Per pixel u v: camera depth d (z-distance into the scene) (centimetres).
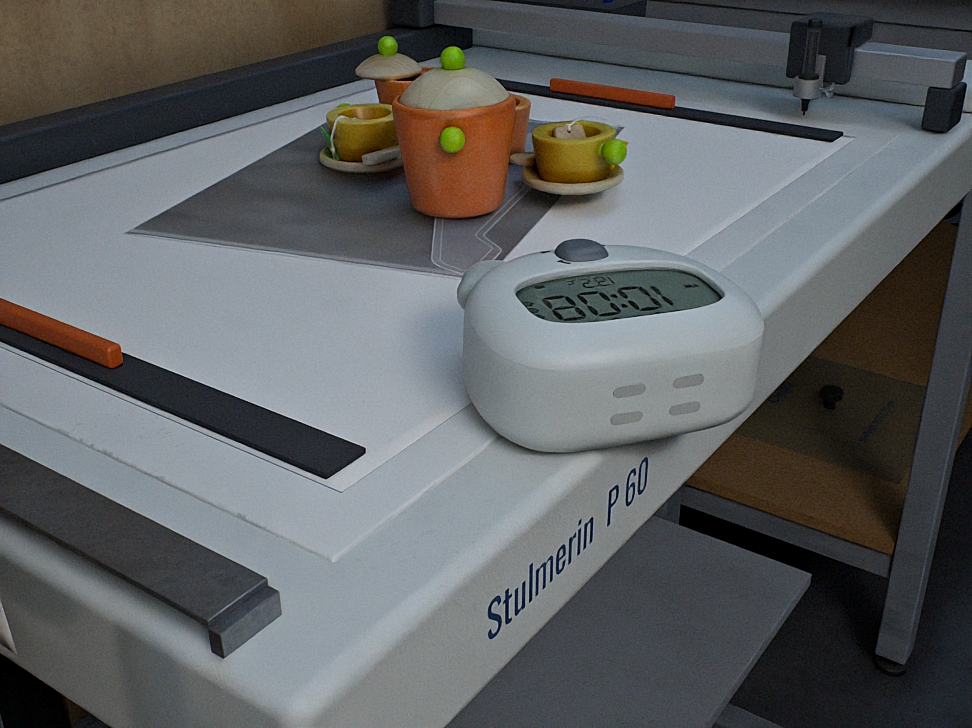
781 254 64.7
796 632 154.3
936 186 83.5
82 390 50.0
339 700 34.2
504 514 41.5
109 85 88.4
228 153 83.0
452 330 55.3
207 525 41.0
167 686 36.6
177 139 86.6
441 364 52.0
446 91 63.6
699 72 105.0
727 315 44.8
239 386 50.2
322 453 44.4
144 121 85.7
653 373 43.4
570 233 67.4
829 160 80.4
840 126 88.6
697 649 105.4
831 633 154.1
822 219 69.9
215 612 34.6
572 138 71.1
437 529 40.7
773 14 124.2
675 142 84.8
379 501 42.0
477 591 39.8
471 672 41.0
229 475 43.6
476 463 44.7
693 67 105.1
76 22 84.6
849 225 69.1
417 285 60.4
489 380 44.3
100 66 87.3
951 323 124.2
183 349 53.6
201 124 90.5
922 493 134.0
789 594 112.5
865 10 117.9
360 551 39.5
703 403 45.0
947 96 85.3
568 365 42.3
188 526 41.0
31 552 39.8
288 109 94.6
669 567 116.6
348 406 48.5
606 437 44.2
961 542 172.6
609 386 43.0
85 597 38.0
